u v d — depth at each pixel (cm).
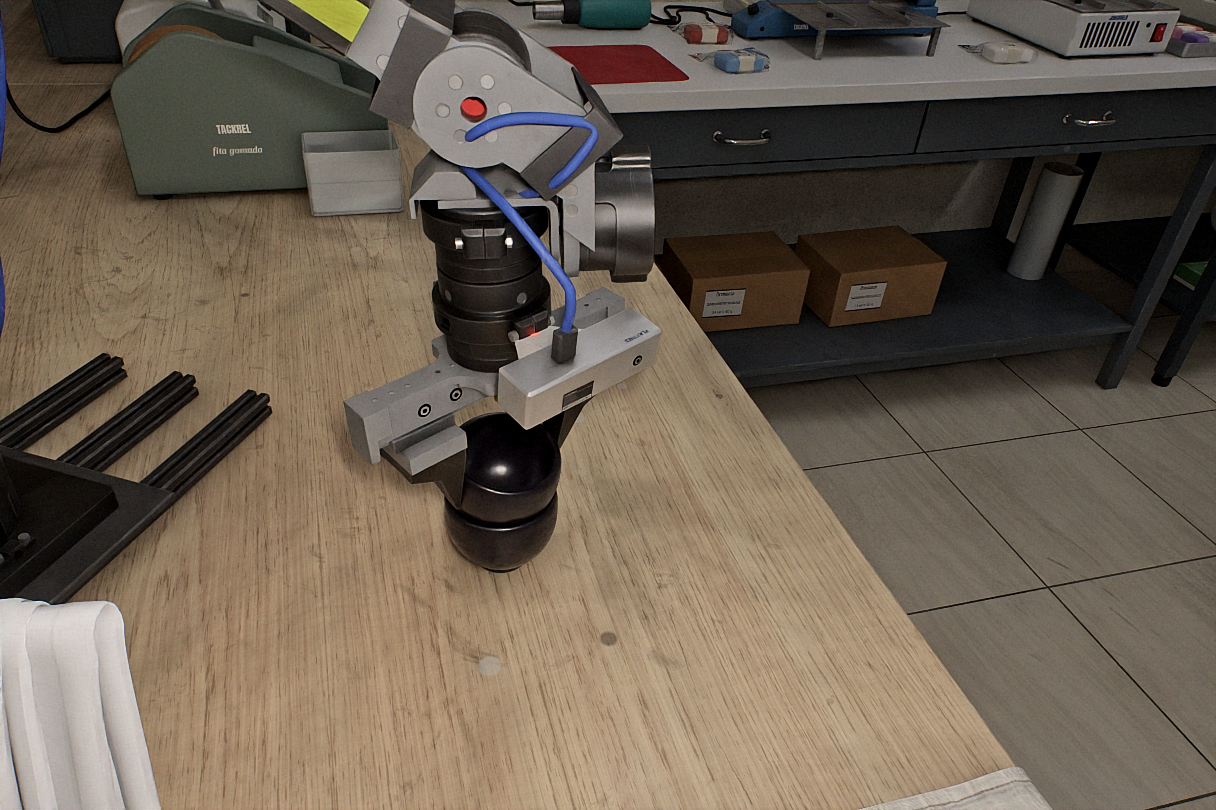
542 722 53.7
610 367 47.1
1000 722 162.0
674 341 89.1
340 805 48.9
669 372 84.6
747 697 56.0
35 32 155.2
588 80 165.3
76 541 59.3
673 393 81.9
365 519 66.5
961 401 242.9
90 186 108.8
